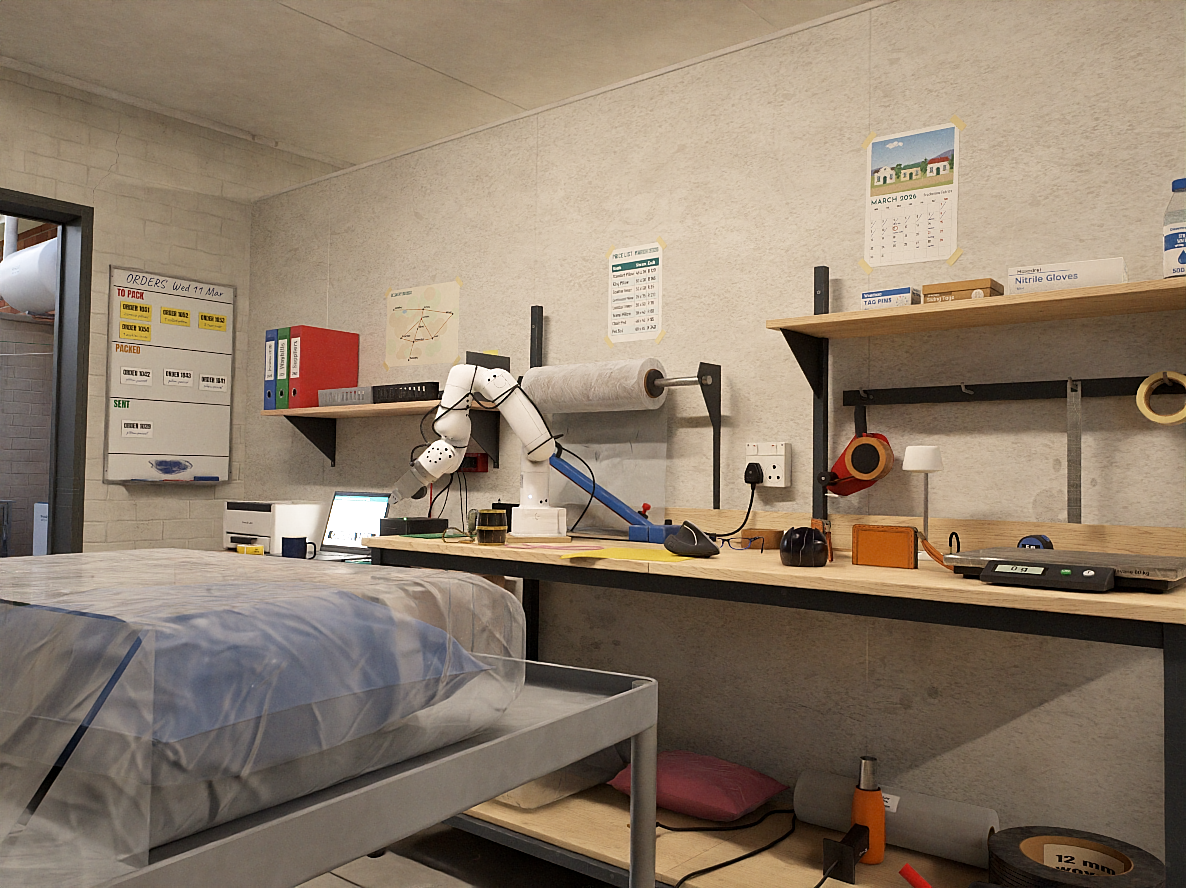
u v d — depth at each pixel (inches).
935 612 66.73
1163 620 56.63
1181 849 56.65
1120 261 76.64
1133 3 84.35
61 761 24.65
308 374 145.97
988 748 89.91
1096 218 85.63
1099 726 84.02
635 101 119.65
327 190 161.14
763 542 91.23
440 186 142.72
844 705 99.18
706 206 112.31
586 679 35.29
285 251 168.58
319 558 128.48
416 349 144.81
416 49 140.24
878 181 98.80
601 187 122.69
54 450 155.99
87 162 154.36
